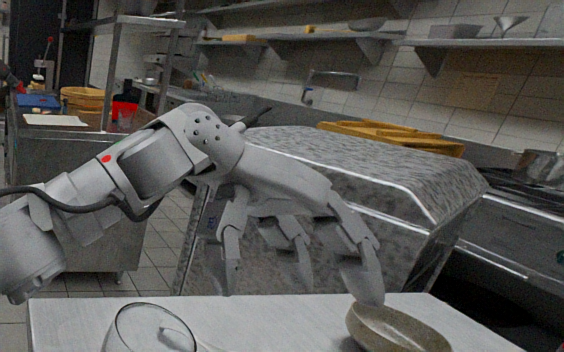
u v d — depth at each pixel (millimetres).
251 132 1369
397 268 864
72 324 437
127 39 5244
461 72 1826
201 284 1382
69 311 458
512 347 456
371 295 263
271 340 436
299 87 2817
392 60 2154
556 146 1508
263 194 280
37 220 267
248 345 426
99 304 475
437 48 1873
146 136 271
